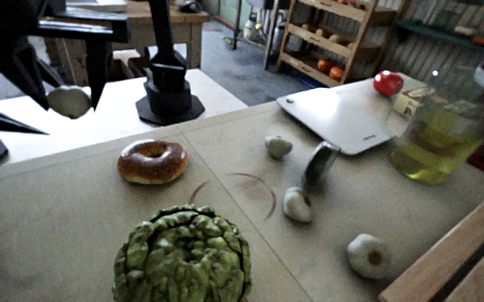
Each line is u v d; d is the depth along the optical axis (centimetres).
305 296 29.9
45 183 37.8
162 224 24.1
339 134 53.4
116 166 42.0
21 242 30.9
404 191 45.3
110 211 35.5
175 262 21.4
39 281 28.0
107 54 29.7
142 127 76.6
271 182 43.3
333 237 36.5
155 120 78.5
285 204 36.5
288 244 34.8
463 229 37.7
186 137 49.8
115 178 40.0
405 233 38.4
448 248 34.9
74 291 27.6
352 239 36.6
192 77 105.6
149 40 142.2
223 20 444.5
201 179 42.0
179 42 151.8
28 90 29.7
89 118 77.0
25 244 30.8
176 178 41.5
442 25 204.0
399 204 42.8
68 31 27.4
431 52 222.6
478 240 36.5
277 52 316.2
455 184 48.4
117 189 38.5
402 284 30.3
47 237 31.7
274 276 31.3
